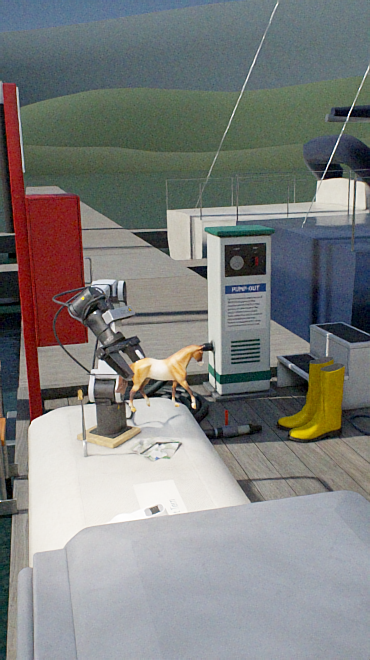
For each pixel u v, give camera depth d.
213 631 0.705
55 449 1.820
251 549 0.853
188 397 3.861
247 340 3.852
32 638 0.764
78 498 1.535
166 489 1.563
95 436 1.847
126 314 1.582
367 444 3.250
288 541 0.869
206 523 0.923
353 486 2.835
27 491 2.715
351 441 3.289
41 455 1.846
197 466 1.684
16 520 2.494
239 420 3.592
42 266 3.014
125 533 0.904
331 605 0.741
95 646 0.702
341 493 1.011
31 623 0.789
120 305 1.883
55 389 3.989
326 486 2.841
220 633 0.702
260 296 3.810
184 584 0.785
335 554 0.837
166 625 0.716
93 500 1.522
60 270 3.037
